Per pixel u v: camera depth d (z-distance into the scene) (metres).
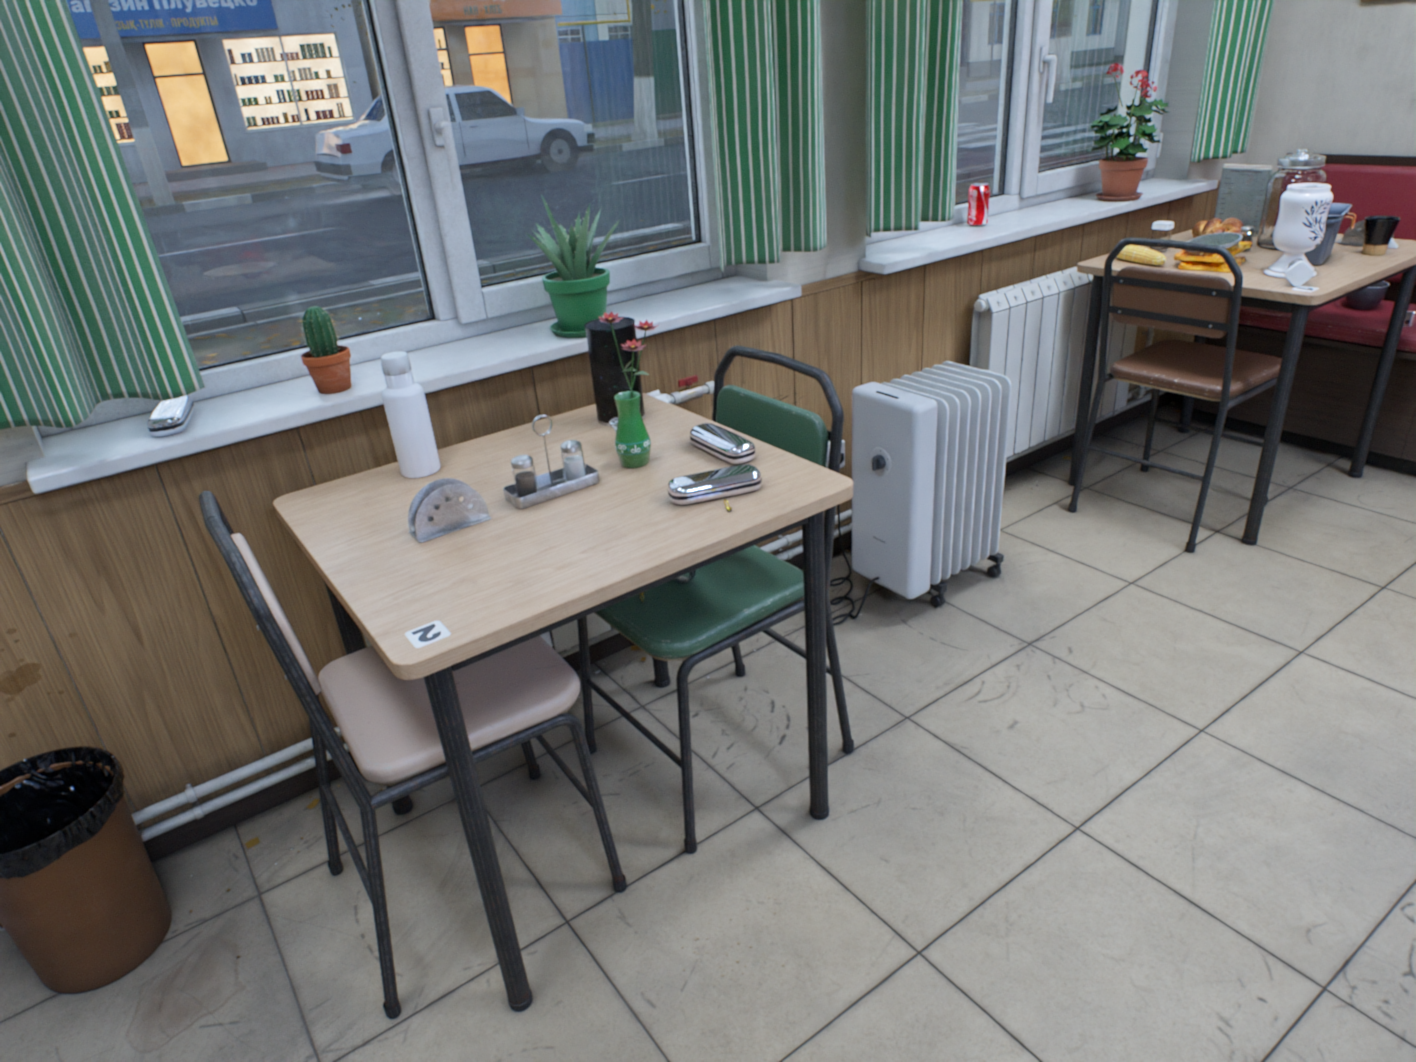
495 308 2.067
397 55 1.800
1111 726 2.067
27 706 1.687
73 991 1.641
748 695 2.266
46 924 1.558
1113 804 1.860
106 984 1.655
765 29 1.927
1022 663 2.297
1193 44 3.153
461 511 1.498
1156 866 1.716
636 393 1.643
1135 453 3.360
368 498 1.640
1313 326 3.057
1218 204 3.065
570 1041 1.495
